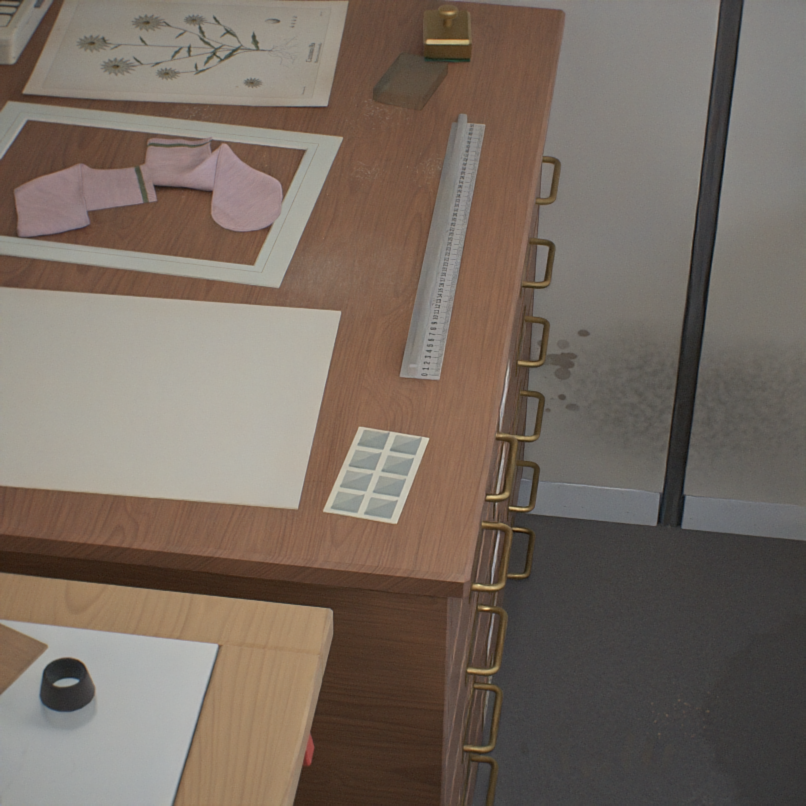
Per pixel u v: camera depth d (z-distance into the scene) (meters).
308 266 2.243
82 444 1.989
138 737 1.722
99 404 2.038
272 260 2.246
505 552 2.218
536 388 3.143
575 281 3.015
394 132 2.472
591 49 2.779
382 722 2.007
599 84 2.810
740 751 2.908
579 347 3.087
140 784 1.681
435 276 2.211
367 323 2.163
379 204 2.345
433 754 2.027
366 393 2.069
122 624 1.827
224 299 2.189
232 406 2.043
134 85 2.542
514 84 2.573
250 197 2.344
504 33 2.679
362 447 2.000
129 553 1.890
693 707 2.974
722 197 2.898
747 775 2.873
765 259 2.953
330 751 2.042
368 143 2.450
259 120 2.485
